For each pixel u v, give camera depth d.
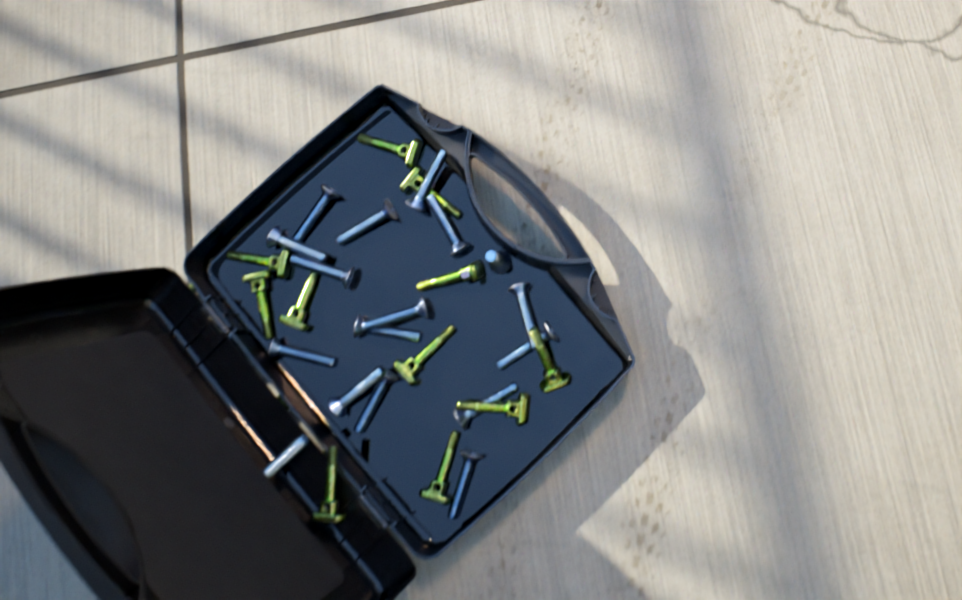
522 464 1.036
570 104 1.175
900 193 1.130
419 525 1.014
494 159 1.107
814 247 1.111
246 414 1.007
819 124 1.159
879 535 1.006
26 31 1.224
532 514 1.022
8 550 1.011
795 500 1.021
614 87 1.181
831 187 1.134
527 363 1.069
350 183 1.127
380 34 1.211
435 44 1.205
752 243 1.115
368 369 1.063
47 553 1.010
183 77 1.199
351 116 1.122
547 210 1.089
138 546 0.725
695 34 1.201
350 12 1.222
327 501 0.961
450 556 1.009
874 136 1.153
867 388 1.058
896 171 1.138
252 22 1.220
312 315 1.080
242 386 1.012
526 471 1.017
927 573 0.992
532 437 1.045
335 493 0.969
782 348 1.075
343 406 1.035
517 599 0.993
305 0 1.229
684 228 1.122
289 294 1.086
